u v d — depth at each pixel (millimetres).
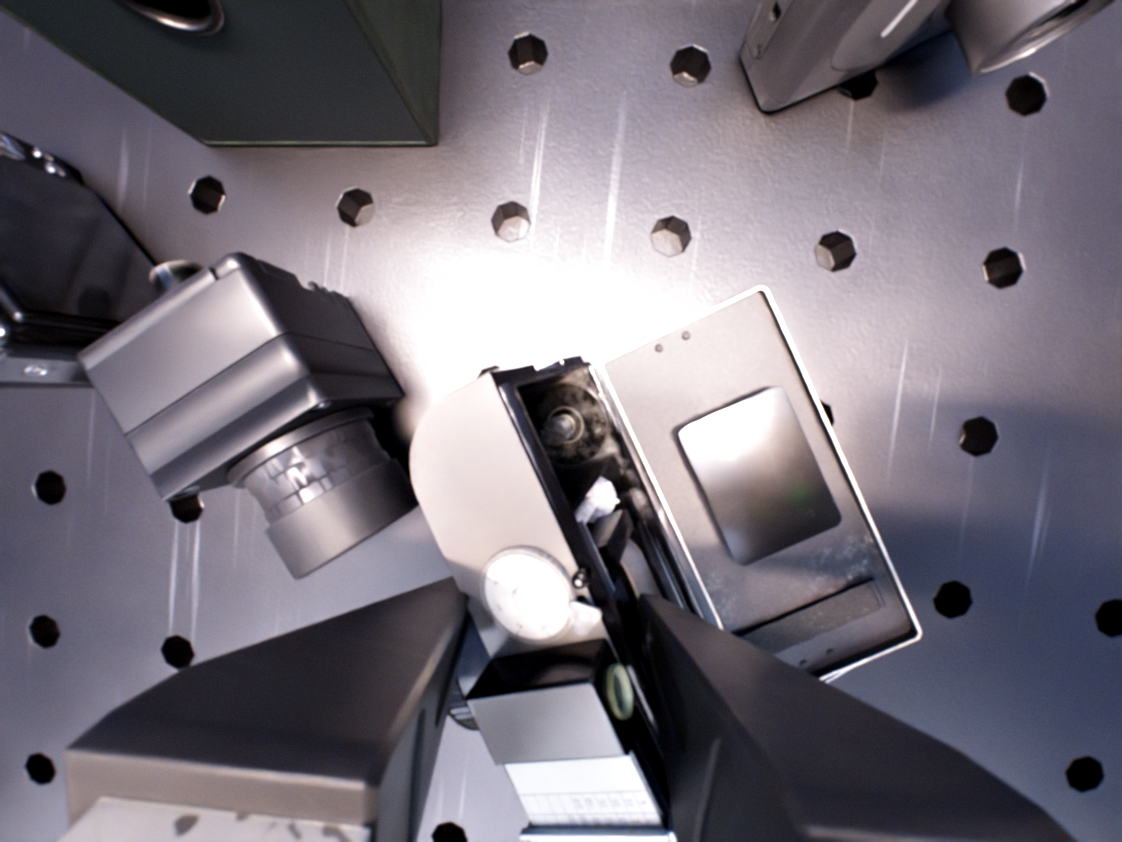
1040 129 127
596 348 136
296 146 138
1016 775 136
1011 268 133
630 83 133
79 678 150
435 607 73
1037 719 135
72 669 150
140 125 141
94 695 150
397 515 109
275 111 120
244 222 140
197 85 110
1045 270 129
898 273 131
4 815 154
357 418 113
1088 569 132
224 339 94
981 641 134
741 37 131
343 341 118
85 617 149
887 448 133
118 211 142
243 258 95
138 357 95
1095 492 131
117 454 146
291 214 139
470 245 137
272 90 112
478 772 144
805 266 132
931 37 128
